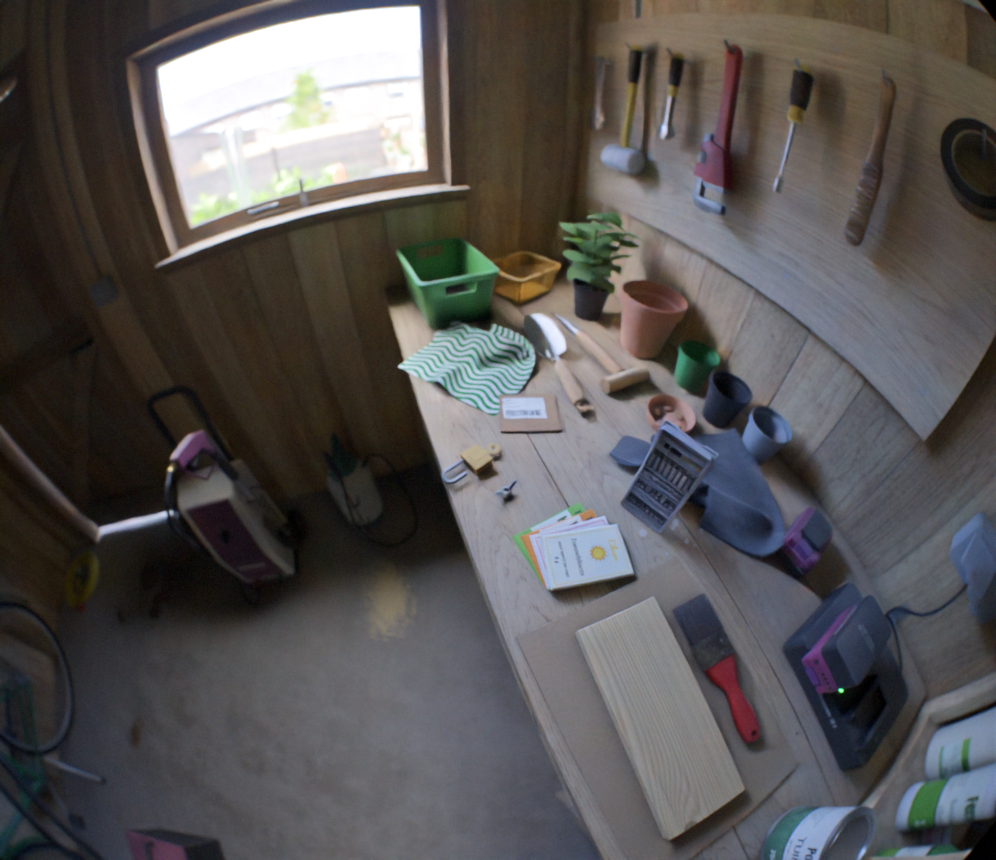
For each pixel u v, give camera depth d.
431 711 0.956
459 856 0.583
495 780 0.787
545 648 0.378
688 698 0.302
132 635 0.952
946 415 0.228
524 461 0.578
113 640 0.904
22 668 0.448
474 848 0.606
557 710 0.325
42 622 0.637
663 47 0.432
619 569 0.437
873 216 0.257
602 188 0.831
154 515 1.372
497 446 0.589
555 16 0.565
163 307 0.777
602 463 0.573
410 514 1.490
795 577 0.399
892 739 0.156
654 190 0.668
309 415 1.254
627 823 0.215
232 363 0.998
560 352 0.759
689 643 0.360
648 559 0.455
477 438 0.612
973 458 0.182
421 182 0.892
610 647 0.359
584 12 0.560
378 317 1.095
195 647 0.997
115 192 0.497
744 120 0.384
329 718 0.906
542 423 0.629
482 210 0.960
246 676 0.963
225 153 2.556
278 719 0.873
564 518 0.503
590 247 0.729
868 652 0.207
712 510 0.489
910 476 0.299
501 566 0.459
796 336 0.488
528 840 0.624
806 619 0.353
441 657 1.091
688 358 0.640
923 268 0.208
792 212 0.390
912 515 0.293
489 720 0.937
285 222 0.752
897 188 0.199
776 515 0.477
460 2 0.498
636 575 0.441
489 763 0.830
